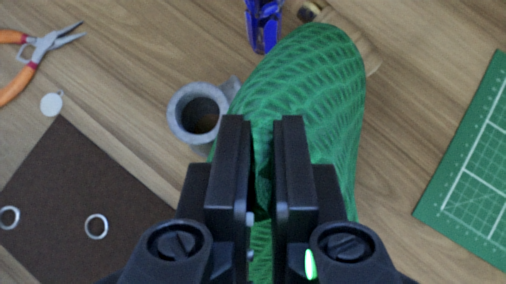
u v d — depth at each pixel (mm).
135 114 389
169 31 400
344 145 167
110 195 374
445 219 359
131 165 382
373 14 394
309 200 76
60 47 403
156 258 67
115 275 71
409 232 362
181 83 391
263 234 157
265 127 106
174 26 400
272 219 105
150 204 372
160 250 69
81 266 365
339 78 192
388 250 361
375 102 381
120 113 389
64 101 394
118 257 365
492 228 356
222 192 78
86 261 366
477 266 355
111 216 371
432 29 390
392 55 387
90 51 400
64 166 380
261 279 243
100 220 371
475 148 368
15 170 386
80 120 390
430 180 367
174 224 75
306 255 75
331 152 137
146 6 405
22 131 391
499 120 370
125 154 383
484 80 377
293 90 153
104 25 404
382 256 67
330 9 370
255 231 154
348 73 205
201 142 305
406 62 386
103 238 369
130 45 399
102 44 401
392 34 391
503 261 351
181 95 311
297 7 375
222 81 390
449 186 363
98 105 392
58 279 364
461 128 371
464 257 357
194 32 399
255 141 103
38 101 395
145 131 386
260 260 198
